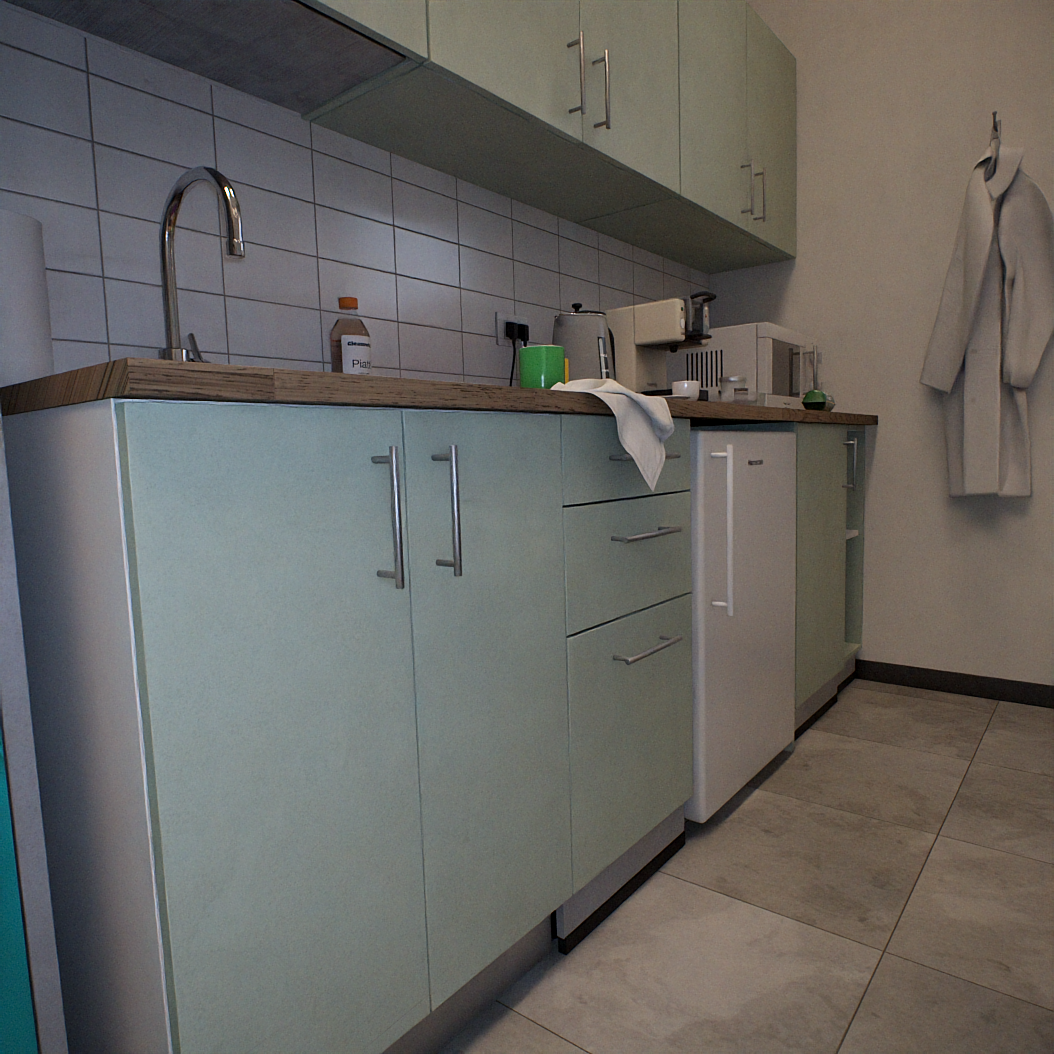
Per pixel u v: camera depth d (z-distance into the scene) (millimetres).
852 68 2407
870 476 2498
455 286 1735
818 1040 1016
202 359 1173
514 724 1049
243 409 708
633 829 1326
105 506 661
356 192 1504
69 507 712
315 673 783
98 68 1119
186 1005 684
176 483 660
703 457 1463
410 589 887
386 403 819
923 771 1839
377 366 1564
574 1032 1046
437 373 1701
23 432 768
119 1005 760
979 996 1085
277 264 1371
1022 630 2268
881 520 2490
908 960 1169
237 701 714
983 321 2181
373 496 835
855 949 1198
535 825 1097
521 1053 1011
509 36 1358
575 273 2108
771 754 1823
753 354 2190
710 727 1537
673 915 1304
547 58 1448
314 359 1442
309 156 1414
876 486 2489
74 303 1108
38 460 750
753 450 1658
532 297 1961
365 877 847
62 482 716
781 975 1145
